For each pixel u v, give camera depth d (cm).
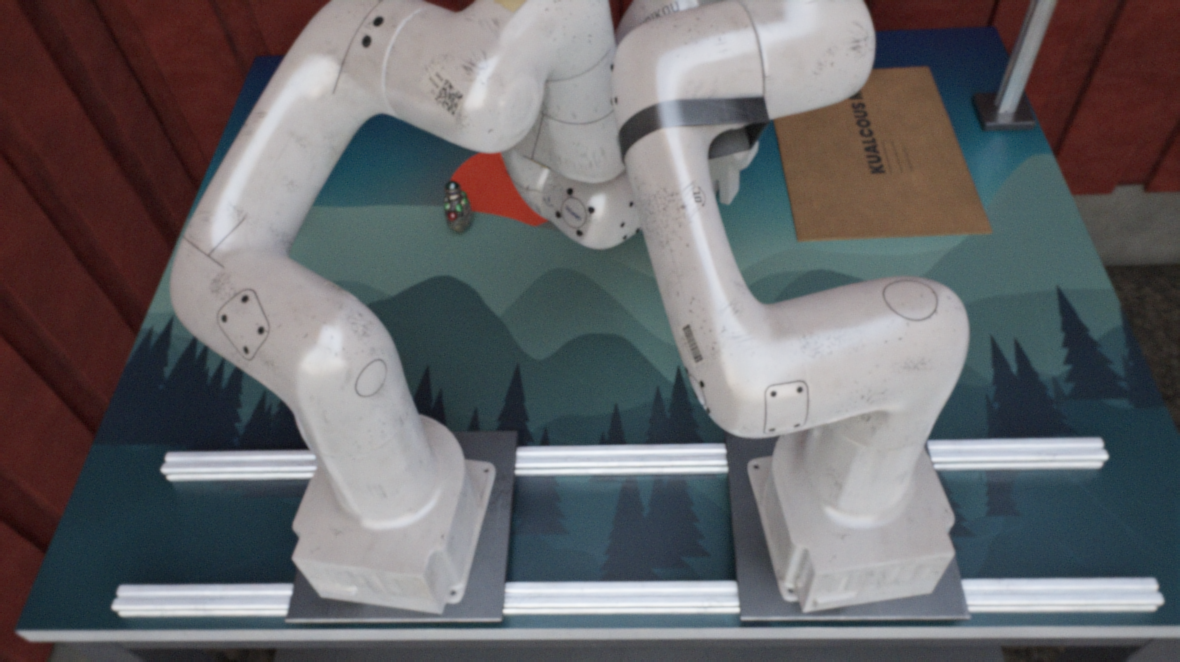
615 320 93.8
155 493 84.1
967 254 96.6
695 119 54.2
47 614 77.3
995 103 109.5
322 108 61.7
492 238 102.2
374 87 60.0
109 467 86.2
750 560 73.9
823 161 106.4
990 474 80.3
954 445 80.1
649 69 54.6
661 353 90.8
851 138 108.6
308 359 55.0
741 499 77.3
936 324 53.2
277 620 75.8
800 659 122.5
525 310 95.3
